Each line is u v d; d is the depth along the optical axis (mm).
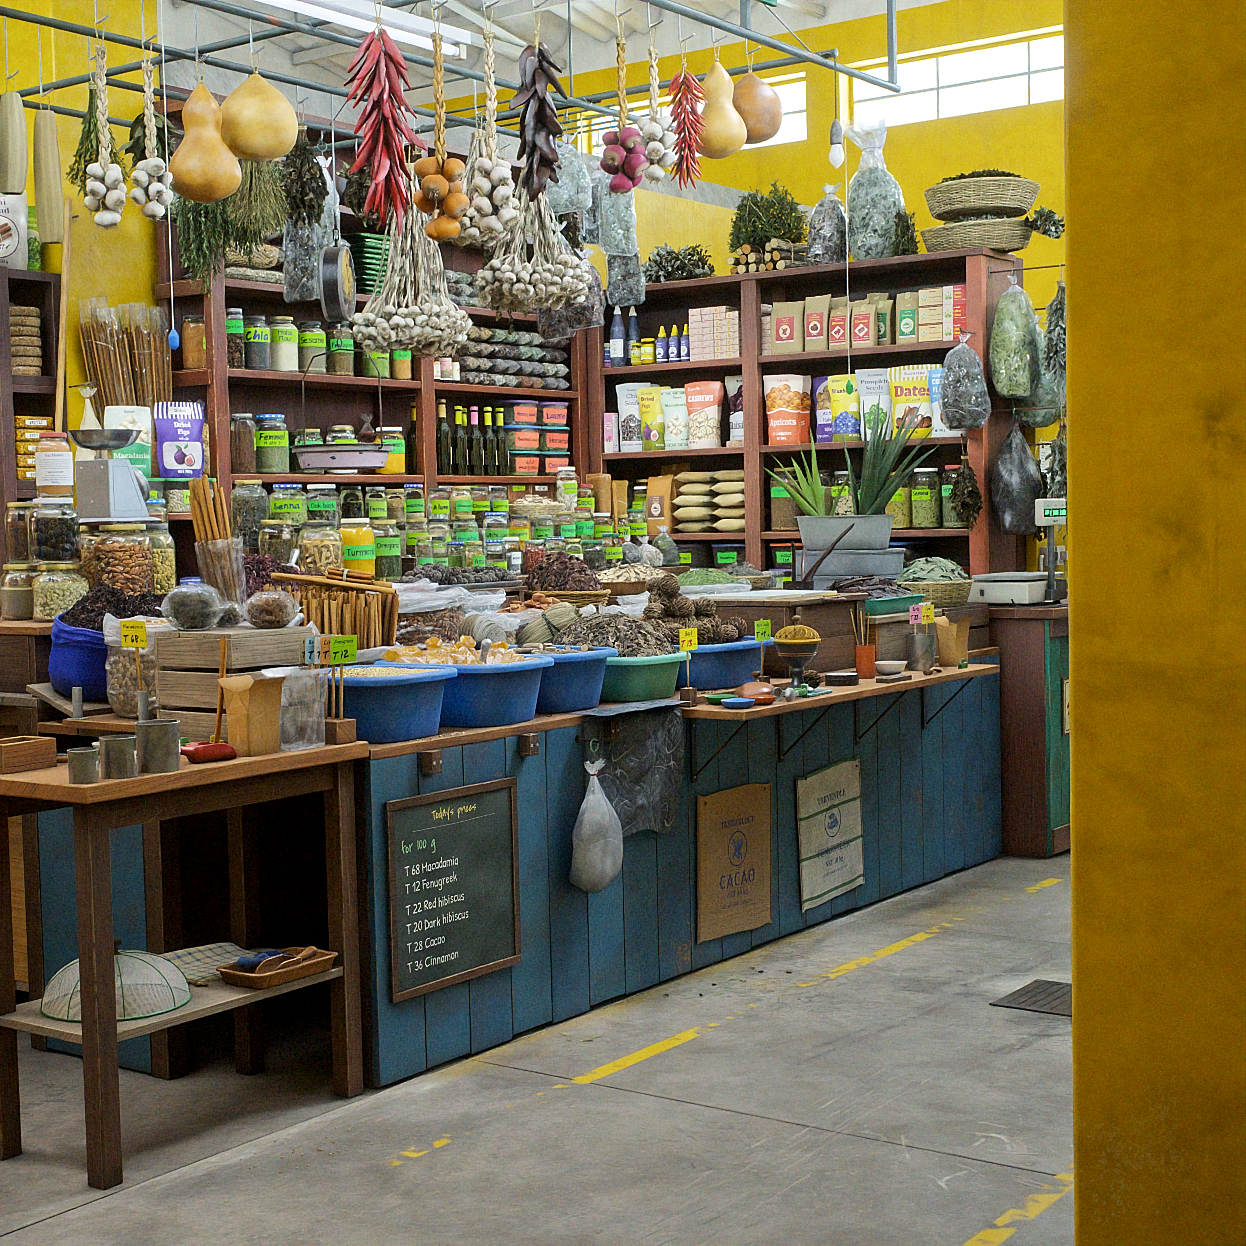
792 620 5795
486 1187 3631
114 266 7103
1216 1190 2144
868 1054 4461
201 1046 4661
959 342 7849
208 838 5114
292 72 13666
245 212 5773
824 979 5186
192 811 3847
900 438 6951
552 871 4760
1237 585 2088
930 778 6468
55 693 4607
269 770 3964
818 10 11929
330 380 7596
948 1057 4422
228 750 3919
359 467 6081
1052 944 5540
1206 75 2075
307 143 6000
